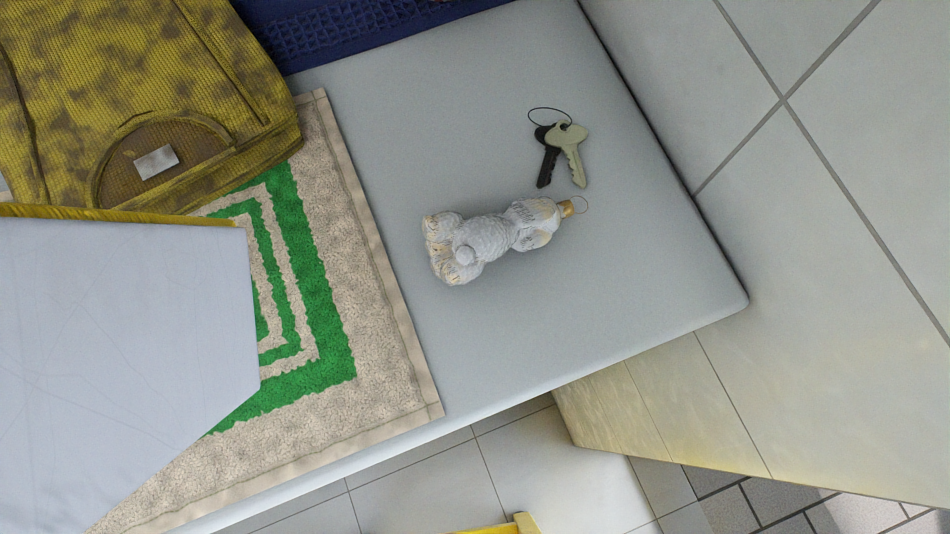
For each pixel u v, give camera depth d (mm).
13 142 327
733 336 358
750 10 241
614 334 311
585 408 895
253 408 295
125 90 334
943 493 238
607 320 313
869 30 193
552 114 356
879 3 186
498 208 336
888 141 201
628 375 607
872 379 253
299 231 327
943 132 181
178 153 321
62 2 361
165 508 280
